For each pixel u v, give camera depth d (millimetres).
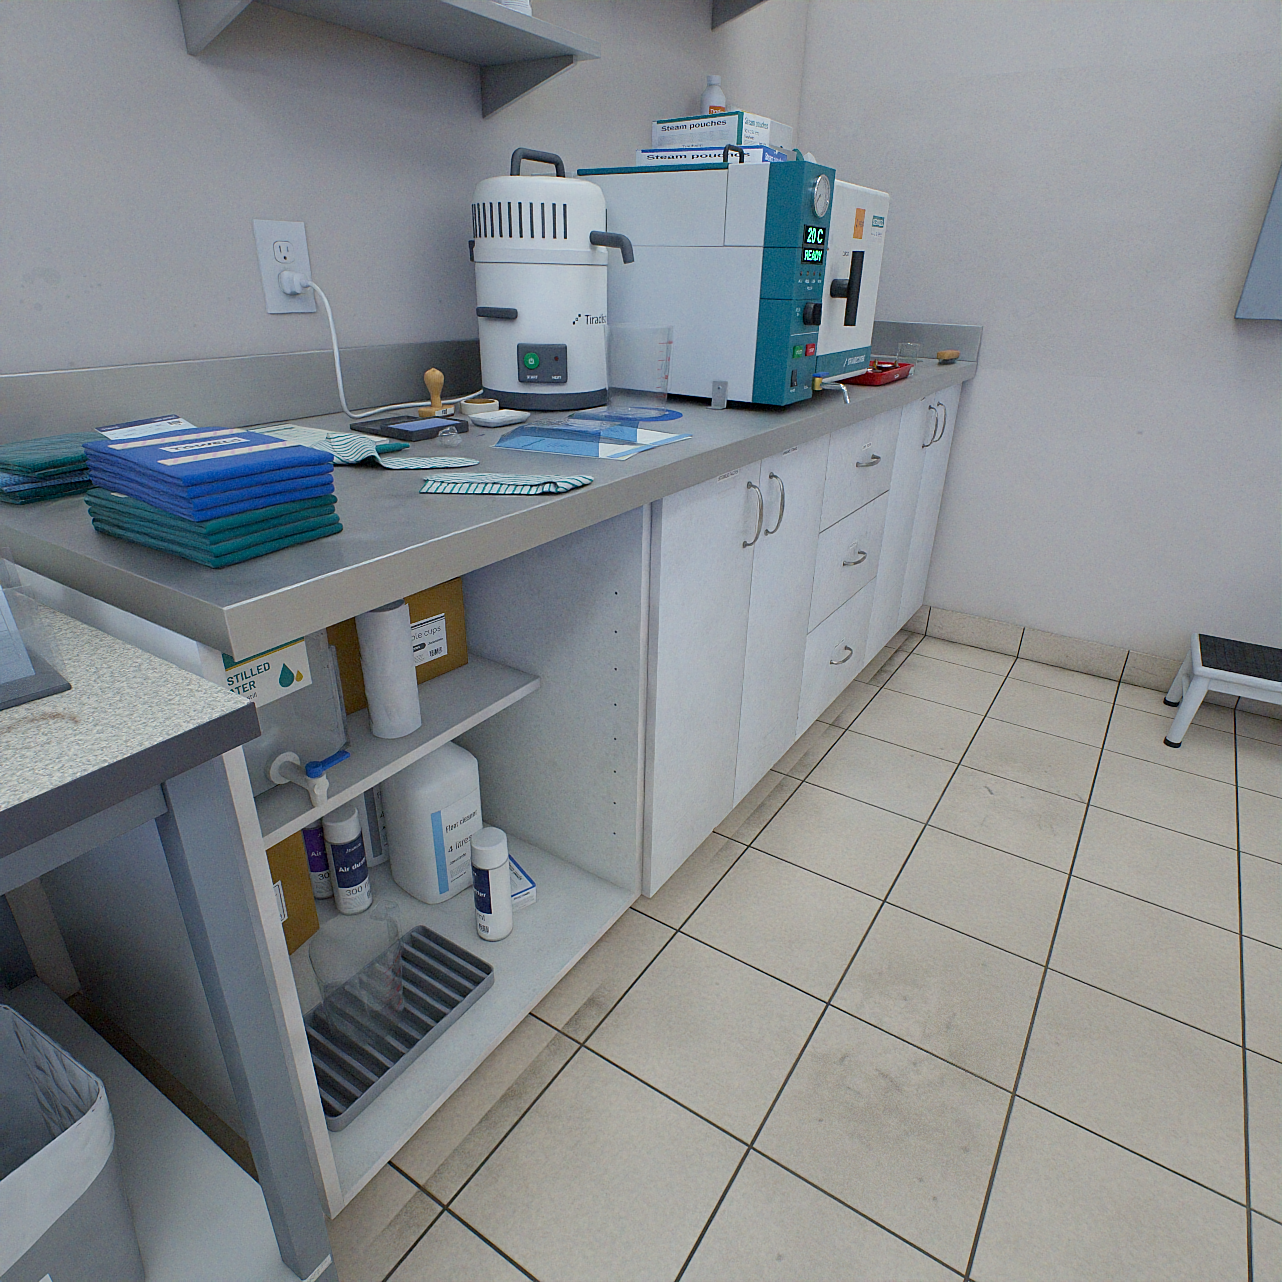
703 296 1441
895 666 2581
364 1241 1034
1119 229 2136
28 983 1114
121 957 1052
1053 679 2522
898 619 2519
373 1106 1064
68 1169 659
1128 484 2326
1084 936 1540
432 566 756
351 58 1241
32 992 1100
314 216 1254
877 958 1480
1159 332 2165
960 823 1849
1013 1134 1182
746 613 1493
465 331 1567
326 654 1079
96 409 1054
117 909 989
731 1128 1181
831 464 1674
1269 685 2021
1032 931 1549
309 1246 791
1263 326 2046
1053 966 1472
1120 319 2202
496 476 949
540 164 1622
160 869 857
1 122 917
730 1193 1098
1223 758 2126
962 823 1849
